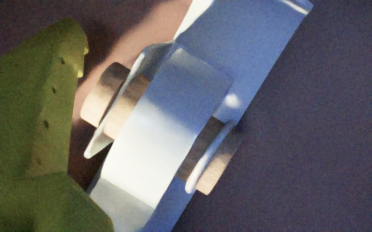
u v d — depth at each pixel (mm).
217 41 179
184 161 147
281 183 186
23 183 105
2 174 109
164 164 140
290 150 184
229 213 190
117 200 192
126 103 147
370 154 180
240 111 182
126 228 152
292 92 181
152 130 139
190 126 138
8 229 108
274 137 184
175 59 146
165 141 139
